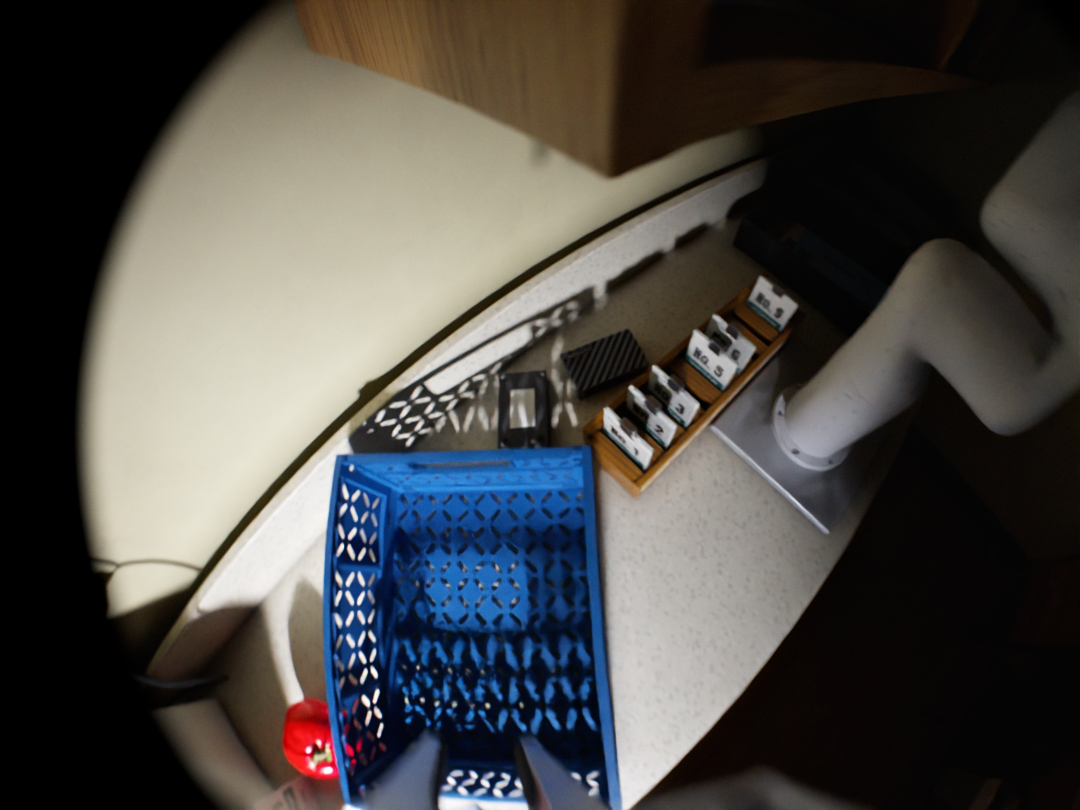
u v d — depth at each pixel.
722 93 0.058
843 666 1.197
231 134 0.099
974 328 0.213
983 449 1.290
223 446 0.217
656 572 0.412
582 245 0.484
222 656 0.263
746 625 0.401
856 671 1.193
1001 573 1.419
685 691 0.365
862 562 1.362
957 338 0.225
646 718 0.349
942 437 1.436
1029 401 0.201
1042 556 1.278
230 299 0.165
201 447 0.195
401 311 0.325
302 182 0.162
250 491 0.269
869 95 0.106
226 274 0.152
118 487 0.121
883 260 0.664
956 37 0.120
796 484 0.462
